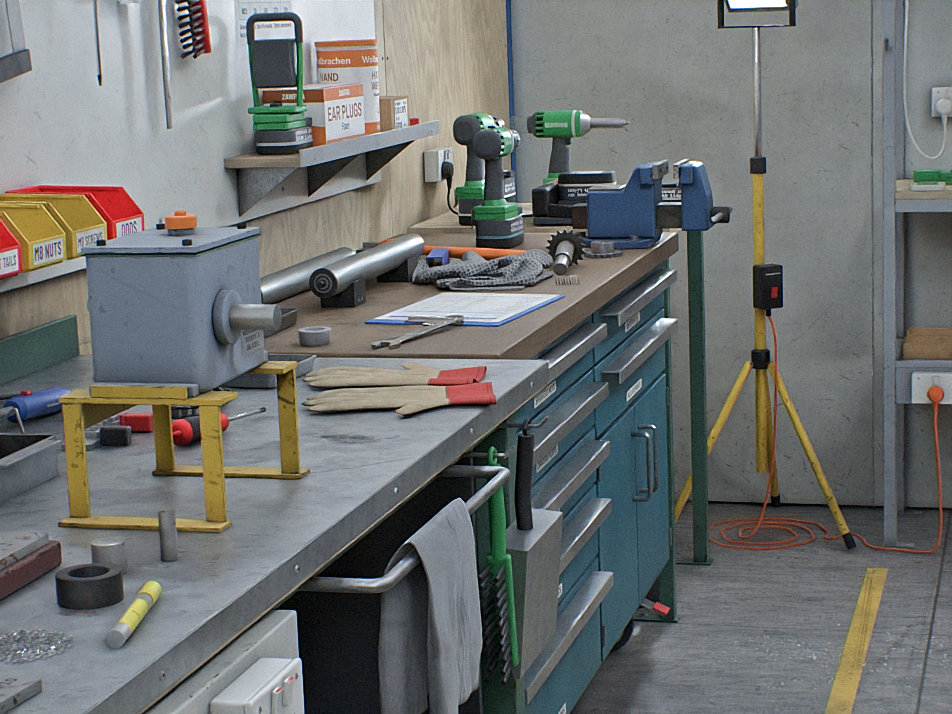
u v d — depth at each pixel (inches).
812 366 215.38
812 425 216.48
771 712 156.03
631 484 155.83
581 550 138.82
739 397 218.05
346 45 152.64
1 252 96.06
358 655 117.93
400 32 179.86
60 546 71.71
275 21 140.21
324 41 156.22
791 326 215.24
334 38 160.79
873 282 212.15
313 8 156.07
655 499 165.77
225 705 63.83
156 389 76.16
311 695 119.18
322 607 118.01
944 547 200.46
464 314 126.12
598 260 151.68
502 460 108.29
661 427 168.11
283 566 71.37
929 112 206.66
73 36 117.31
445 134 193.84
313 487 82.34
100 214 107.67
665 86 214.36
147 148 127.21
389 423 94.56
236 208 141.45
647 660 169.43
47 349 113.42
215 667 65.59
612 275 143.05
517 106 218.96
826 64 209.56
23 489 83.31
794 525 210.44
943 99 204.10
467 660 84.67
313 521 76.83
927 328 206.82
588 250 158.06
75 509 77.95
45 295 115.88
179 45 131.79
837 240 212.38
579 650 138.52
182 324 76.28
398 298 135.55
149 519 77.26
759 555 200.04
